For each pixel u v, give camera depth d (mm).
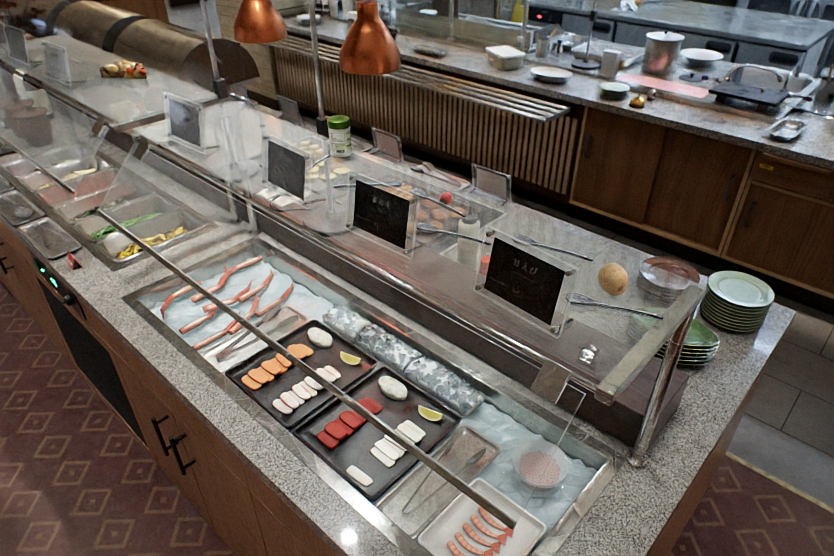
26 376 2599
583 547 1048
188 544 1952
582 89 3402
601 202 3543
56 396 2500
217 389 1369
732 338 1508
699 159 3055
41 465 2210
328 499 1130
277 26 1902
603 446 1228
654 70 3531
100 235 1995
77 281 1727
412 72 3906
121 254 1908
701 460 1200
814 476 2157
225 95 1936
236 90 2638
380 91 4421
